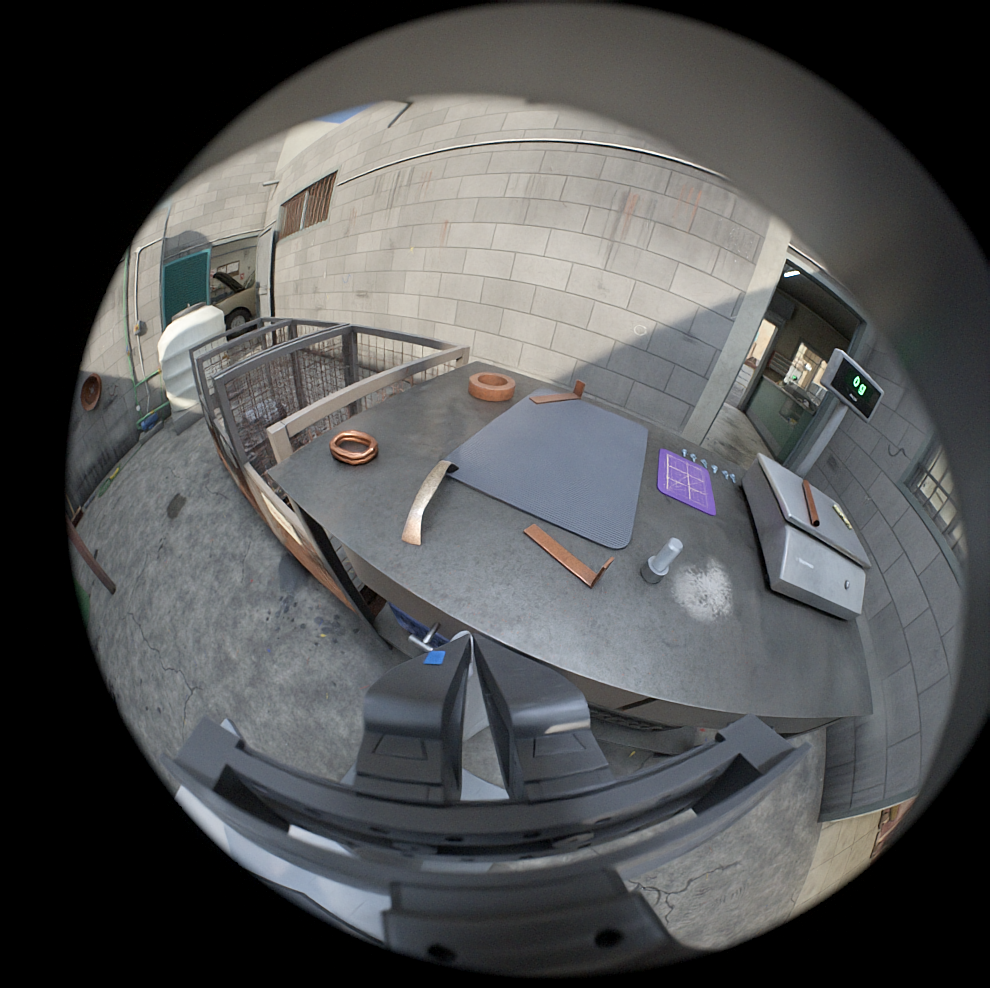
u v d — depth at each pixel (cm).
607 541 37.4
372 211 137.4
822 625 32.9
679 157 76.2
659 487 50.7
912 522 72.8
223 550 73.3
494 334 187.1
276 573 82.3
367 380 48.7
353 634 80.7
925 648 34.9
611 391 185.5
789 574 34.5
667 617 30.7
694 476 57.7
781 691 23.5
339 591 82.3
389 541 29.3
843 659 27.2
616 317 155.8
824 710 20.2
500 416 55.5
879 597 83.5
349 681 67.3
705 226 102.2
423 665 7.1
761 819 39.0
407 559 28.4
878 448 114.0
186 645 32.5
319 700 56.9
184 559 54.7
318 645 71.3
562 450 51.4
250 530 88.6
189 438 101.0
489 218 134.1
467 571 29.5
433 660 7.6
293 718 46.6
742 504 55.3
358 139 76.0
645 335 156.4
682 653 27.2
